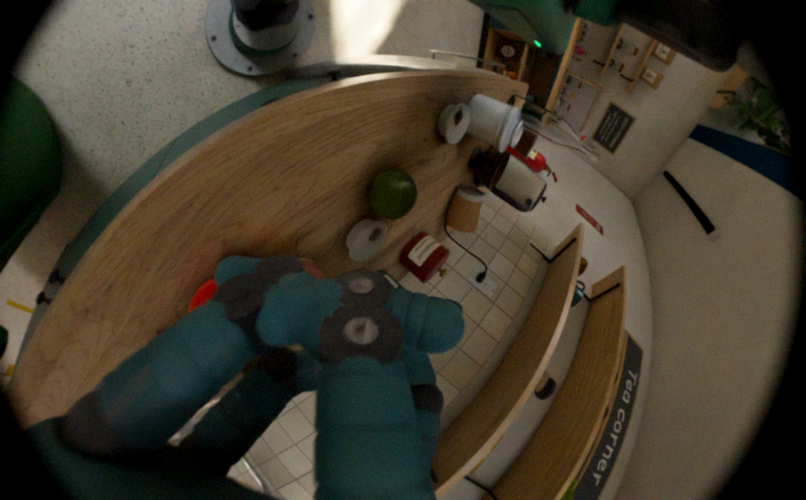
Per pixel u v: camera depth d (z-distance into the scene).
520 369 0.362
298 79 0.484
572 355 0.458
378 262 0.439
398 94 0.180
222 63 0.350
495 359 0.504
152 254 0.079
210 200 0.110
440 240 0.743
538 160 0.966
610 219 0.899
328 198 0.217
